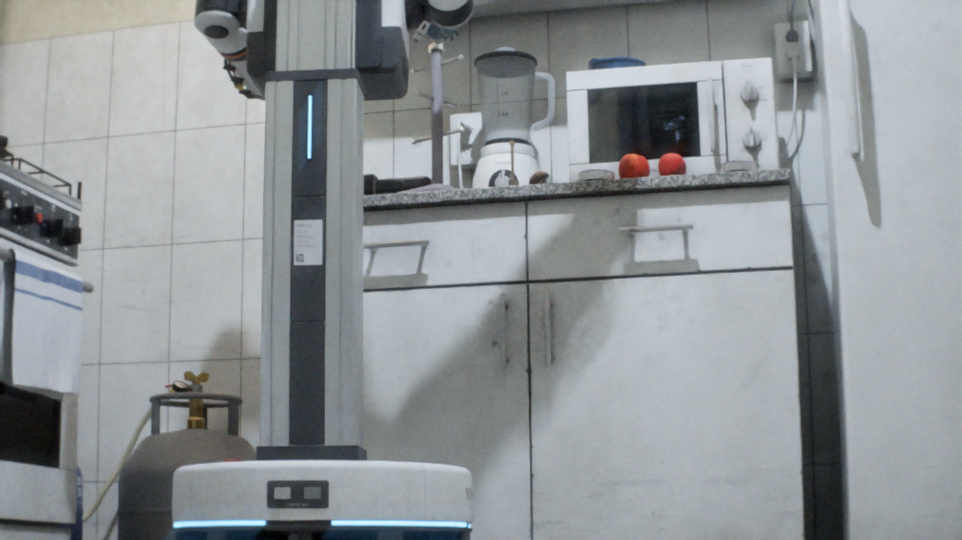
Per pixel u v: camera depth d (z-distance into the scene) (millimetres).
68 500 3011
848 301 2738
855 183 2773
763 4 3565
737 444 2920
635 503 2944
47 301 2843
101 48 3949
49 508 2928
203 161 3819
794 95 3446
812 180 3464
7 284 2748
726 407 2937
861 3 2831
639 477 2951
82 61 3956
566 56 3652
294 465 2329
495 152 3374
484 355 3065
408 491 2372
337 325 2458
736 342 2956
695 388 2958
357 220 2518
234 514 2339
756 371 2937
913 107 2773
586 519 2959
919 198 2741
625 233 3045
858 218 2761
